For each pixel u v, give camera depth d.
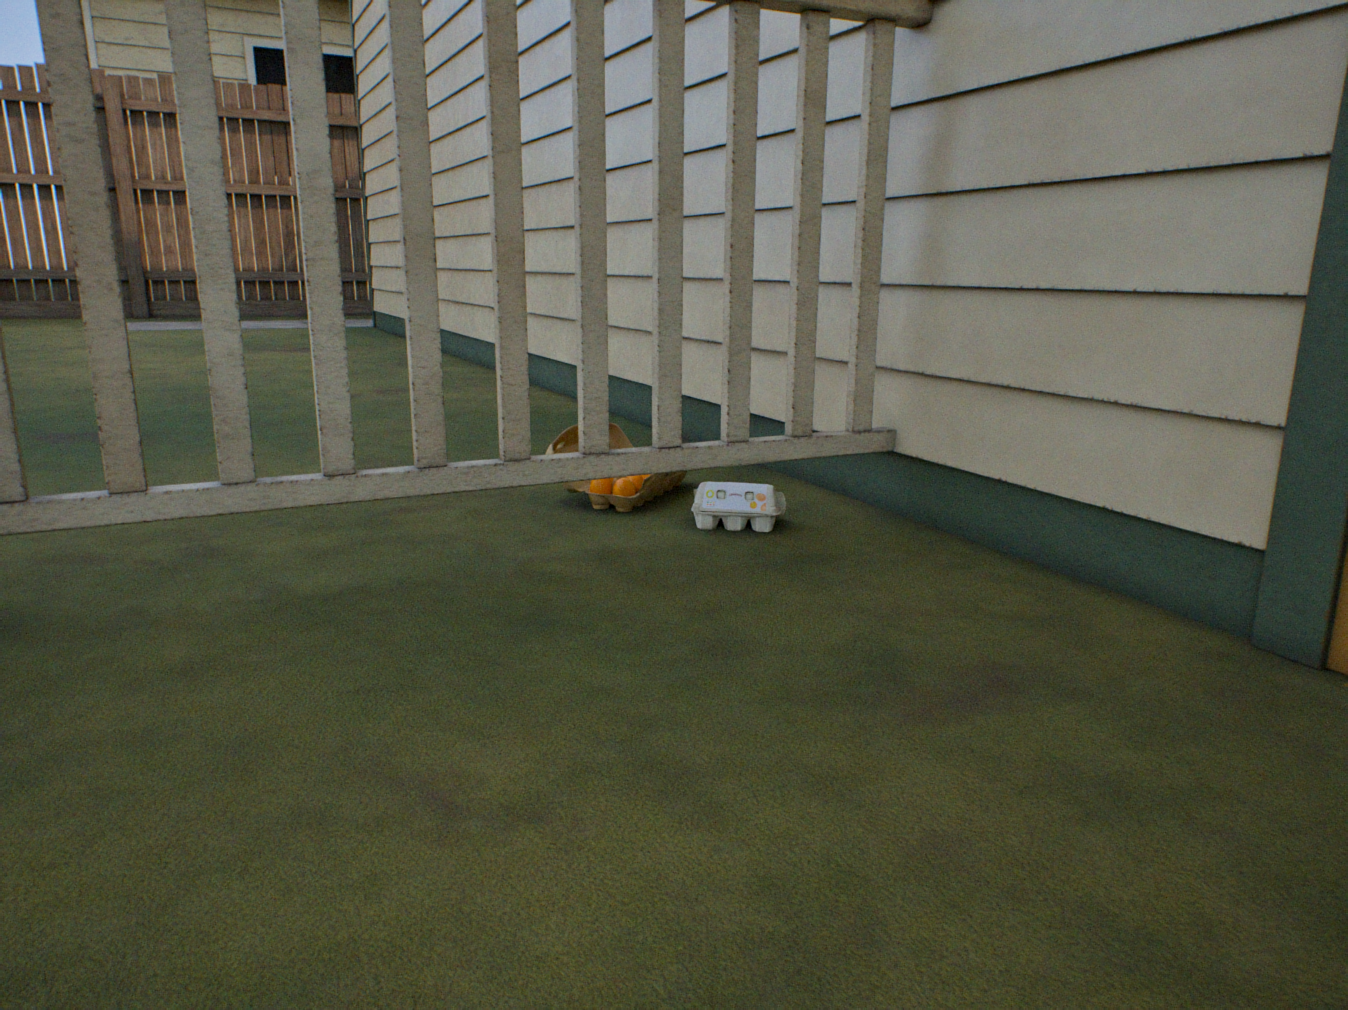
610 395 3.026
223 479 1.304
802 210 1.602
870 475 1.873
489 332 4.172
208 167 1.220
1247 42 1.155
